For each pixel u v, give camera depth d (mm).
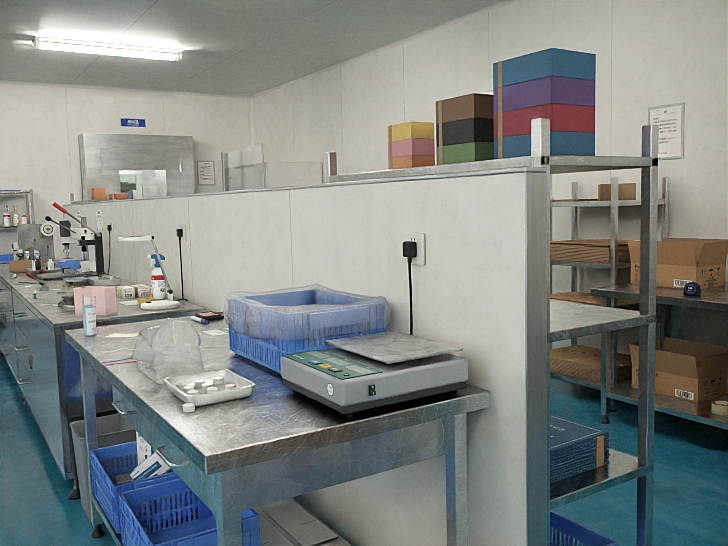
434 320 1765
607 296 3629
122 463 2759
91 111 8209
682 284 3563
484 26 5362
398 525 1986
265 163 7380
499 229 1536
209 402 1538
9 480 3188
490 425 1612
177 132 8775
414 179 1783
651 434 1787
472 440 1672
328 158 2301
